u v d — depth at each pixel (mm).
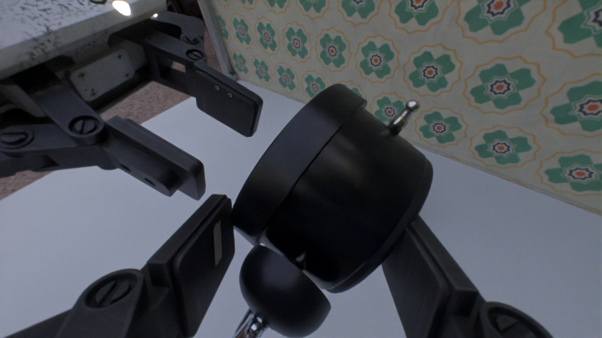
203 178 98
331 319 336
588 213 410
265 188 77
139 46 125
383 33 450
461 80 415
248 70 820
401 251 76
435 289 55
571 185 406
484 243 391
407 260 72
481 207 436
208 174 559
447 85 434
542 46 325
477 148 472
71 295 392
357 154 79
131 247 444
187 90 137
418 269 64
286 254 91
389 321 329
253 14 638
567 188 413
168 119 743
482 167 490
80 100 89
